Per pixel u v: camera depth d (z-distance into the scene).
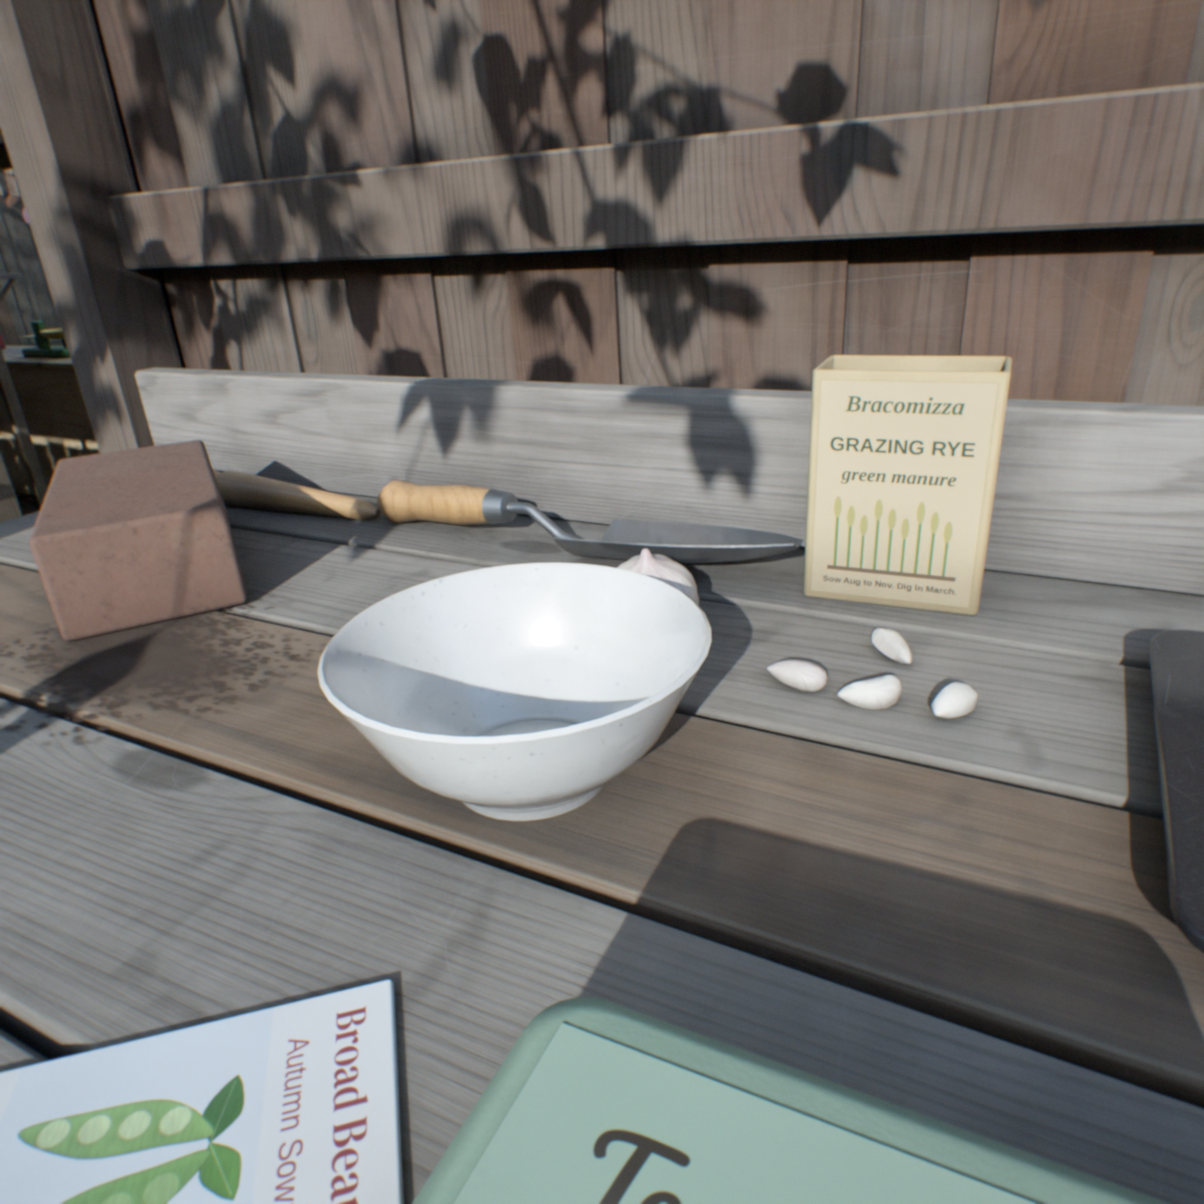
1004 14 0.554
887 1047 0.234
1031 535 0.501
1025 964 0.256
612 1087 0.151
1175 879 0.260
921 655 0.432
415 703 0.365
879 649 0.432
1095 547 0.488
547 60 0.701
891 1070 0.227
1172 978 0.249
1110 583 0.493
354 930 0.284
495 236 0.742
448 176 0.740
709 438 0.572
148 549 0.500
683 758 0.362
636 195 0.671
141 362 1.006
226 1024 0.249
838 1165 0.137
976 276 0.619
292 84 0.829
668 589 0.367
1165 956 0.256
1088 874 0.288
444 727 0.367
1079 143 0.531
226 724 0.409
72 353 1.005
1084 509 0.483
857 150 0.589
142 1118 0.223
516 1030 0.245
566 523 0.650
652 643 0.368
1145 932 0.264
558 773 0.287
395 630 0.370
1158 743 0.325
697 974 0.259
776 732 0.384
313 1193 0.203
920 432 0.441
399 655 0.368
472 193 0.736
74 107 0.900
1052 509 0.491
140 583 0.505
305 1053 0.238
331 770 0.369
